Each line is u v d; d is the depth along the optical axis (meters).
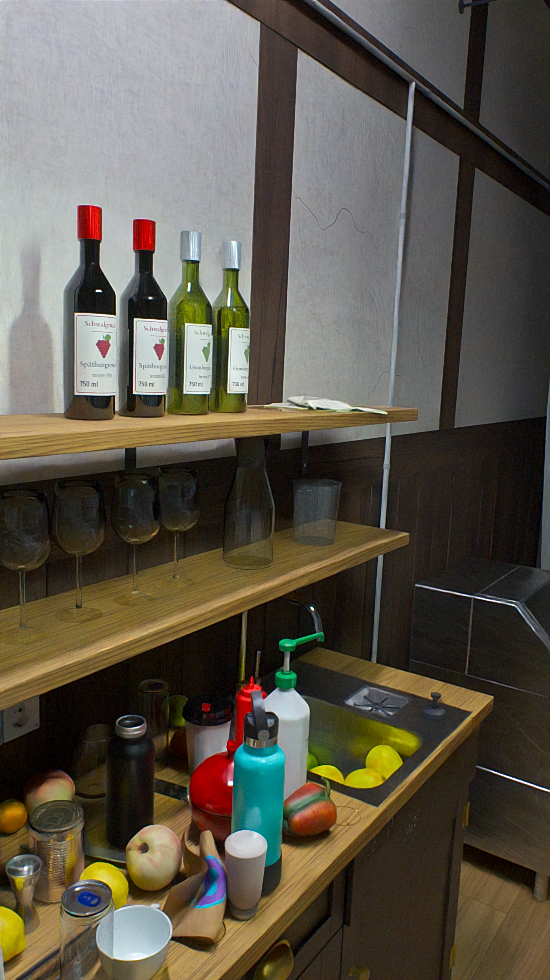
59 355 1.228
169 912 1.006
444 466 2.675
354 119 1.883
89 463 1.310
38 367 1.197
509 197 2.874
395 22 1.990
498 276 2.884
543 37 2.961
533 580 2.580
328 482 2.007
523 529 3.624
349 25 1.805
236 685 1.633
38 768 1.305
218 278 1.531
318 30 1.703
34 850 1.035
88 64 1.202
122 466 1.376
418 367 2.387
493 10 2.518
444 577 2.570
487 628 2.355
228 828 1.141
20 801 1.201
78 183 1.216
